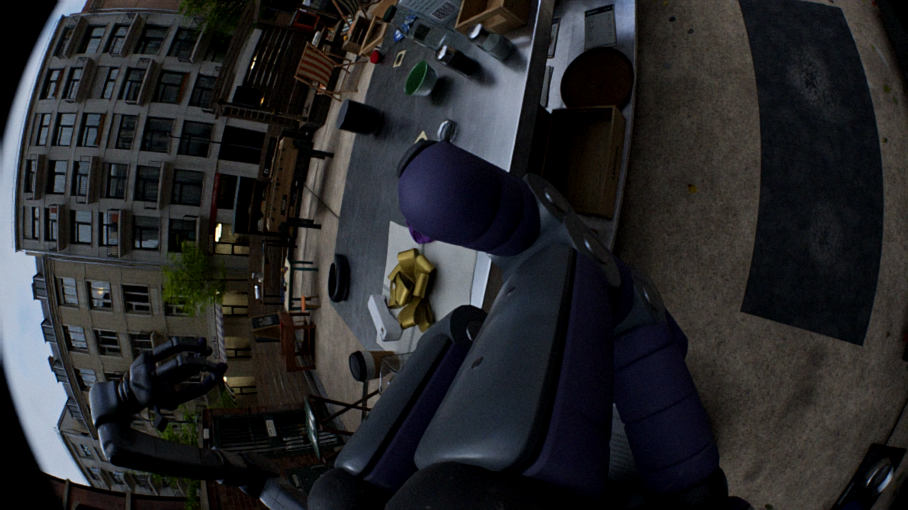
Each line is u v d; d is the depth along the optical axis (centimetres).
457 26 44.8
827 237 52.1
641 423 5.9
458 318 8.9
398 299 52.8
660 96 100.9
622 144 89.3
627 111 88.7
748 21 63.6
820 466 35.5
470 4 45.3
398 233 64.6
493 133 45.3
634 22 83.0
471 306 9.6
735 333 77.7
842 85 37.3
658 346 6.5
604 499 71.4
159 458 21.4
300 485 223.2
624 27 86.3
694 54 86.7
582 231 6.8
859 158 38.1
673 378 6.0
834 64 37.4
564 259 5.4
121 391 19.8
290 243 618.2
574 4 102.2
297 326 425.8
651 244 105.5
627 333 7.1
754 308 73.1
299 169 572.4
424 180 5.1
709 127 86.6
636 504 65.3
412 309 51.9
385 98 78.7
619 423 83.3
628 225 113.0
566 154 106.2
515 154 42.6
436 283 53.4
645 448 5.6
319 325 431.6
